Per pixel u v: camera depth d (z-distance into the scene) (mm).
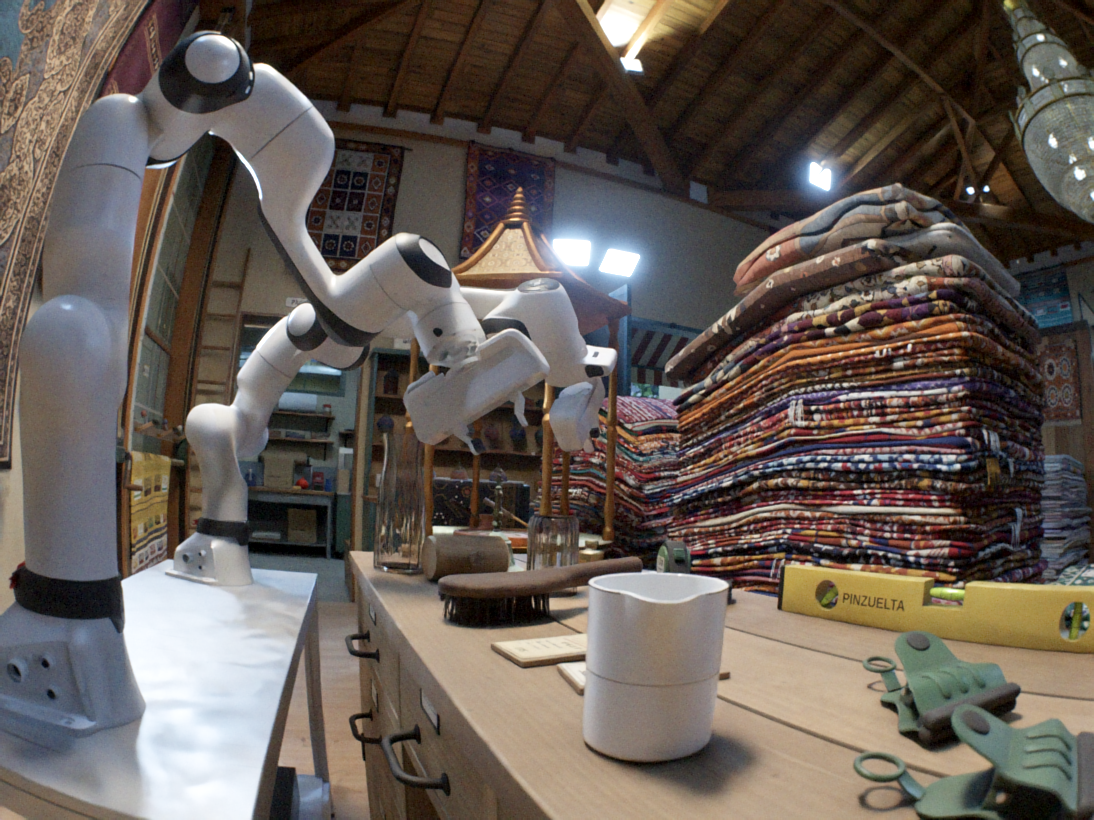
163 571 1123
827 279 1310
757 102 4853
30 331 317
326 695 2322
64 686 339
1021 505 1088
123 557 1946
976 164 5250
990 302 1047
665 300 5754
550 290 968
